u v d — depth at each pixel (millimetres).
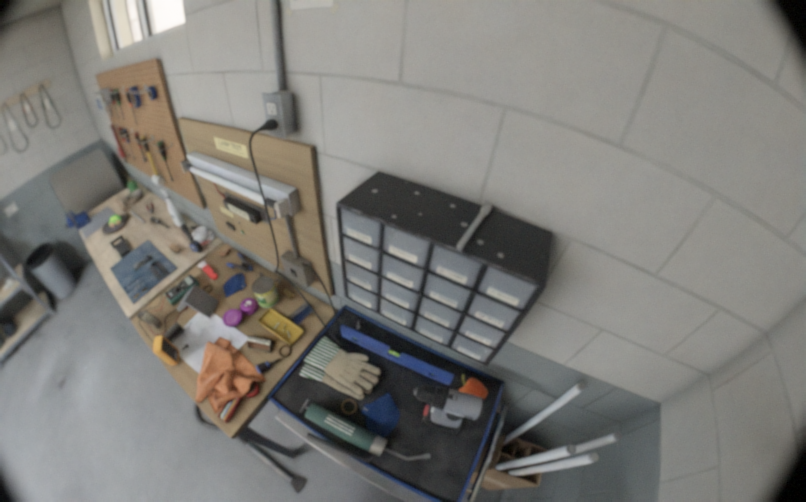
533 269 422
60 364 1405
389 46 439
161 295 1049
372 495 1259
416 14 382
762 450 199
